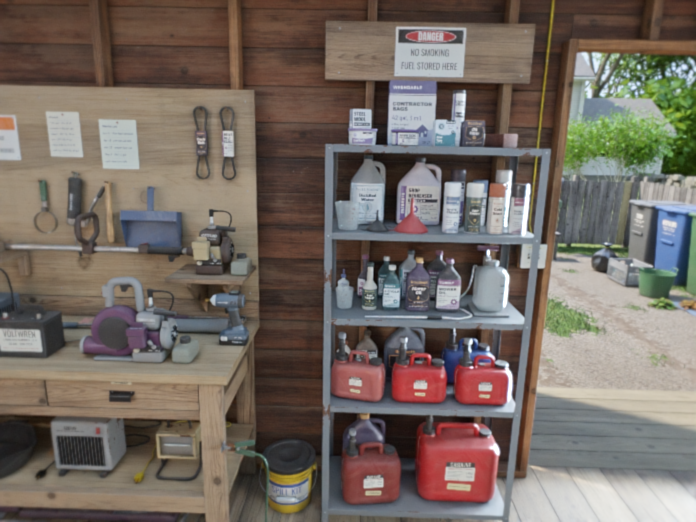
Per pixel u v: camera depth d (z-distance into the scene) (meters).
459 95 2.047
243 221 2.306
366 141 1.890
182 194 2.284
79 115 2.212
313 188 2.364
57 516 2.125
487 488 2.240
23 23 2.222
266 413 2.648
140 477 2.064
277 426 2.665
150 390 1.880
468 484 2.242
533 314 2.454
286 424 2.661
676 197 7.681
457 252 2.419
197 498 1.987
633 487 2.548
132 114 2.206
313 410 2.638
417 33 2.092
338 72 2.135
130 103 2.195
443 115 2.272
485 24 2.079
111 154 2.248
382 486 2.223
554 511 2.366
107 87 2.181
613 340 4.542
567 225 8.883
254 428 2.524
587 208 8.804
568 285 6.388
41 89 2.190
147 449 2.289
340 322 2.002
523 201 1.927
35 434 2.217
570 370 3.901
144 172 2.264
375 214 2.123
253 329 2.298
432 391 2.106
